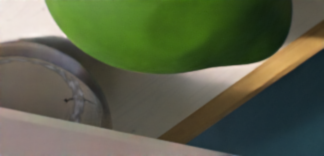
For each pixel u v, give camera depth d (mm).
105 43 293
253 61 331
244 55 322
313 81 741
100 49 298
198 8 283
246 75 380
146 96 385
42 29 364
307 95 750
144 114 391
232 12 290
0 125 68
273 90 746
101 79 379
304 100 753
